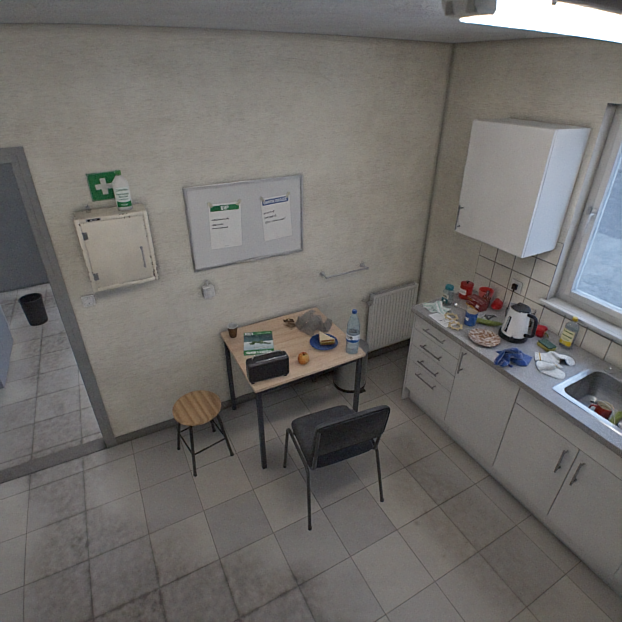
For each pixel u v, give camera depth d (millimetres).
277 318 3122
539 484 2318
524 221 2314
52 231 2167
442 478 2725
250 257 2804
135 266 2302
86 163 2106
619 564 1963
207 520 2456
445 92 2983
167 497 2588
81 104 1985
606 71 2046
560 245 2487
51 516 2455
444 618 1998
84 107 1996
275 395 3438
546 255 2584
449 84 2951
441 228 3359
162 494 2606
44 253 2185
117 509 2508
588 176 2279
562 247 2479
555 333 2648
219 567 2214
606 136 2198
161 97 2138
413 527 2423
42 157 2003
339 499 2588
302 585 2137
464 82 2833
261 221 2725
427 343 2949
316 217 2926
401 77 2759
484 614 2010
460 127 2955
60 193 2108
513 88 2523
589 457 2003
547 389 2172
